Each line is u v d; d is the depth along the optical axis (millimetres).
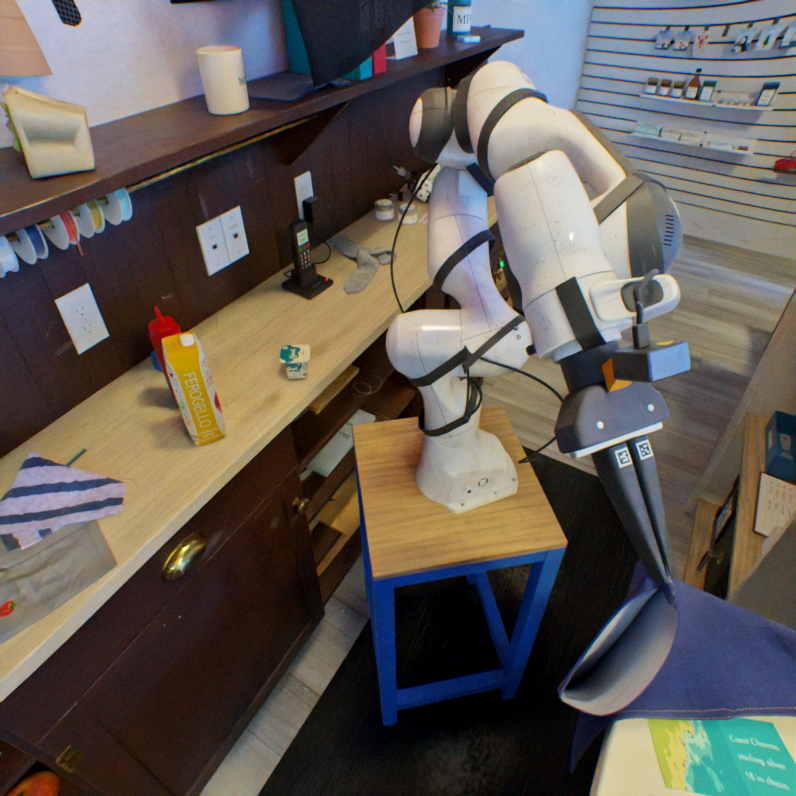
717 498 1823
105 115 911
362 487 1087
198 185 1130
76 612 718
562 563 1790
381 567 950
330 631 1623
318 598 1481
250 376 1106
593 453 469
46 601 725
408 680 1510
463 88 745
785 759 434
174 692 1021
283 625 1356
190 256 1170
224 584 1062
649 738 441
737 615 512
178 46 990
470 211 864
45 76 819
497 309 847
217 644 1107
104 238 979
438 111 776
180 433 979
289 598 1338
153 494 872
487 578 1595
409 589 1719
